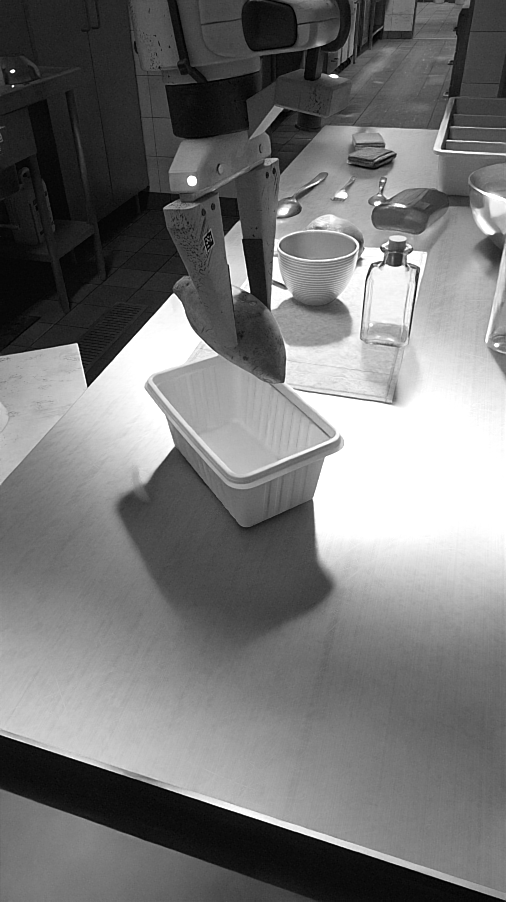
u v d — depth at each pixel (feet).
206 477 1.933
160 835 1.196
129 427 2.225
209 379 2.107
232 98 1.268
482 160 3.867
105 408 2.320
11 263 10.704
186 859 1.169
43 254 8.668
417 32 33.776
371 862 1.072
